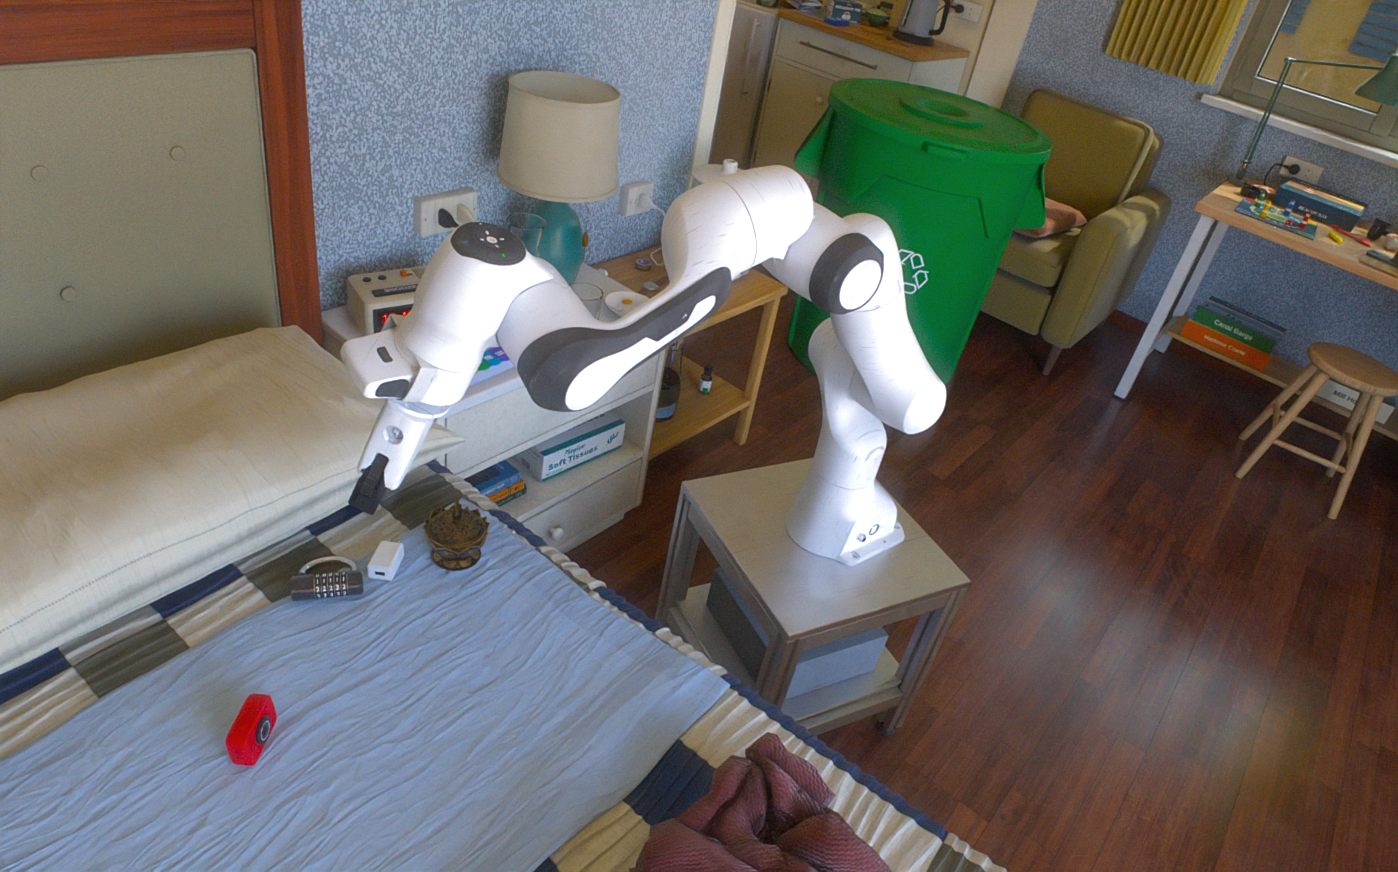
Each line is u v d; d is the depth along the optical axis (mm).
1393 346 3114
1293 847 1688
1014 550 2330
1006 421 2890
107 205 1208
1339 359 2693
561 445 1857
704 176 2075
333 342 1595
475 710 980
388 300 1519
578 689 1030
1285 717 1984
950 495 2487
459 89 1626
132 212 1238
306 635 1020
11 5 1004
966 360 3205
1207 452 2964
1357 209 2873
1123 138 3223
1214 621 2228
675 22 1982
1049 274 3018
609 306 1777
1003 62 3660
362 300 1509
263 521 1055
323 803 857
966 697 1878
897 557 1550
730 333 3050
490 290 818
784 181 1010
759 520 1568
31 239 1153
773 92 3884
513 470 1763
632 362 907
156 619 1002
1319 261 3180
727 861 802
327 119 1451
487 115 1705
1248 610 2290
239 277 1416
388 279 1577
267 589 1067
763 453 2495
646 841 890
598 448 1942
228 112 1279
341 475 1123
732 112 4012
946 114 2676
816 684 1622
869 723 1777
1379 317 3114
